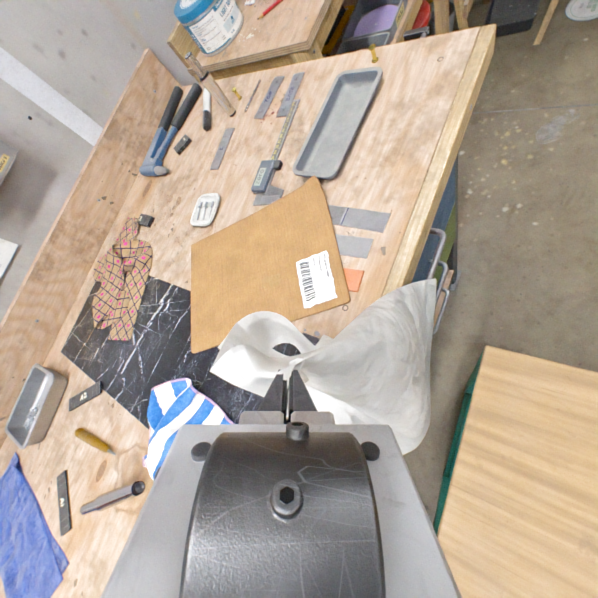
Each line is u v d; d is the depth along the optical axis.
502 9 1.441
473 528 0.305
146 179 0.729
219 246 0.530
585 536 0.269
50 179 0.635
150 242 0.640
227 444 0.069
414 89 0.442
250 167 0.561
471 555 0.299
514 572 0.282
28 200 0.615
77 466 0.537
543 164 1.168
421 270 0.562
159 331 0.540
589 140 1.120
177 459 0.086
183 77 0.803
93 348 0.618
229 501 0.057
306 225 0.453
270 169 0.515
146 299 0.585
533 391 0.315
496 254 1.150
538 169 1.171
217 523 0.055
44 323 0.677
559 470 0.289
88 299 0.684
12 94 0.559
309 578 0.051
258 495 0.058
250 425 0.099
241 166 0.575
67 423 0.587
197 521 0.055
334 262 0.410
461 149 1.341
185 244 0.583
